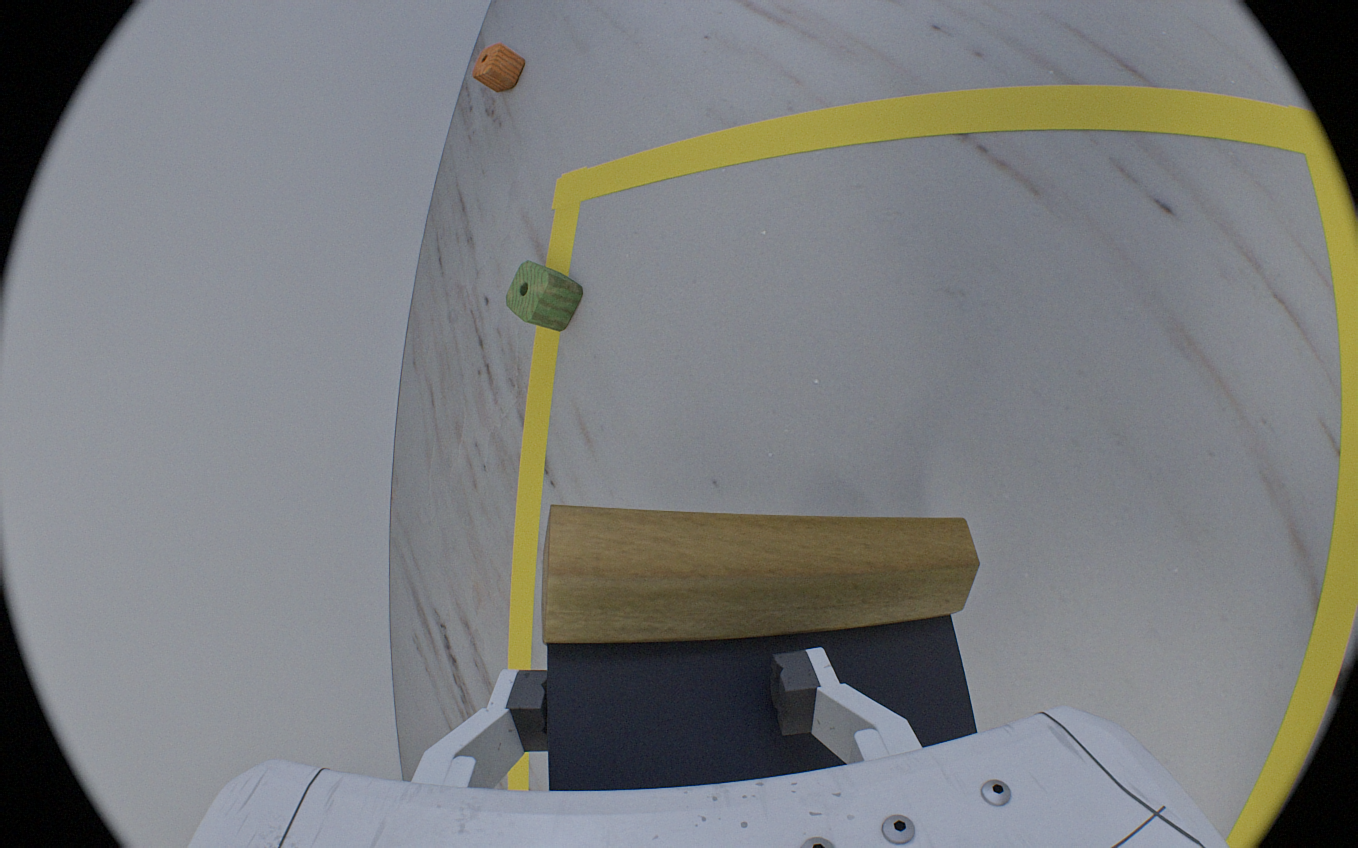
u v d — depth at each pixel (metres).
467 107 0.521
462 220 0.491
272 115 0.356
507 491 0.414
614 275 0.359
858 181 0.261
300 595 0.446
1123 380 0.185
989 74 0.217
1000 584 0.213
